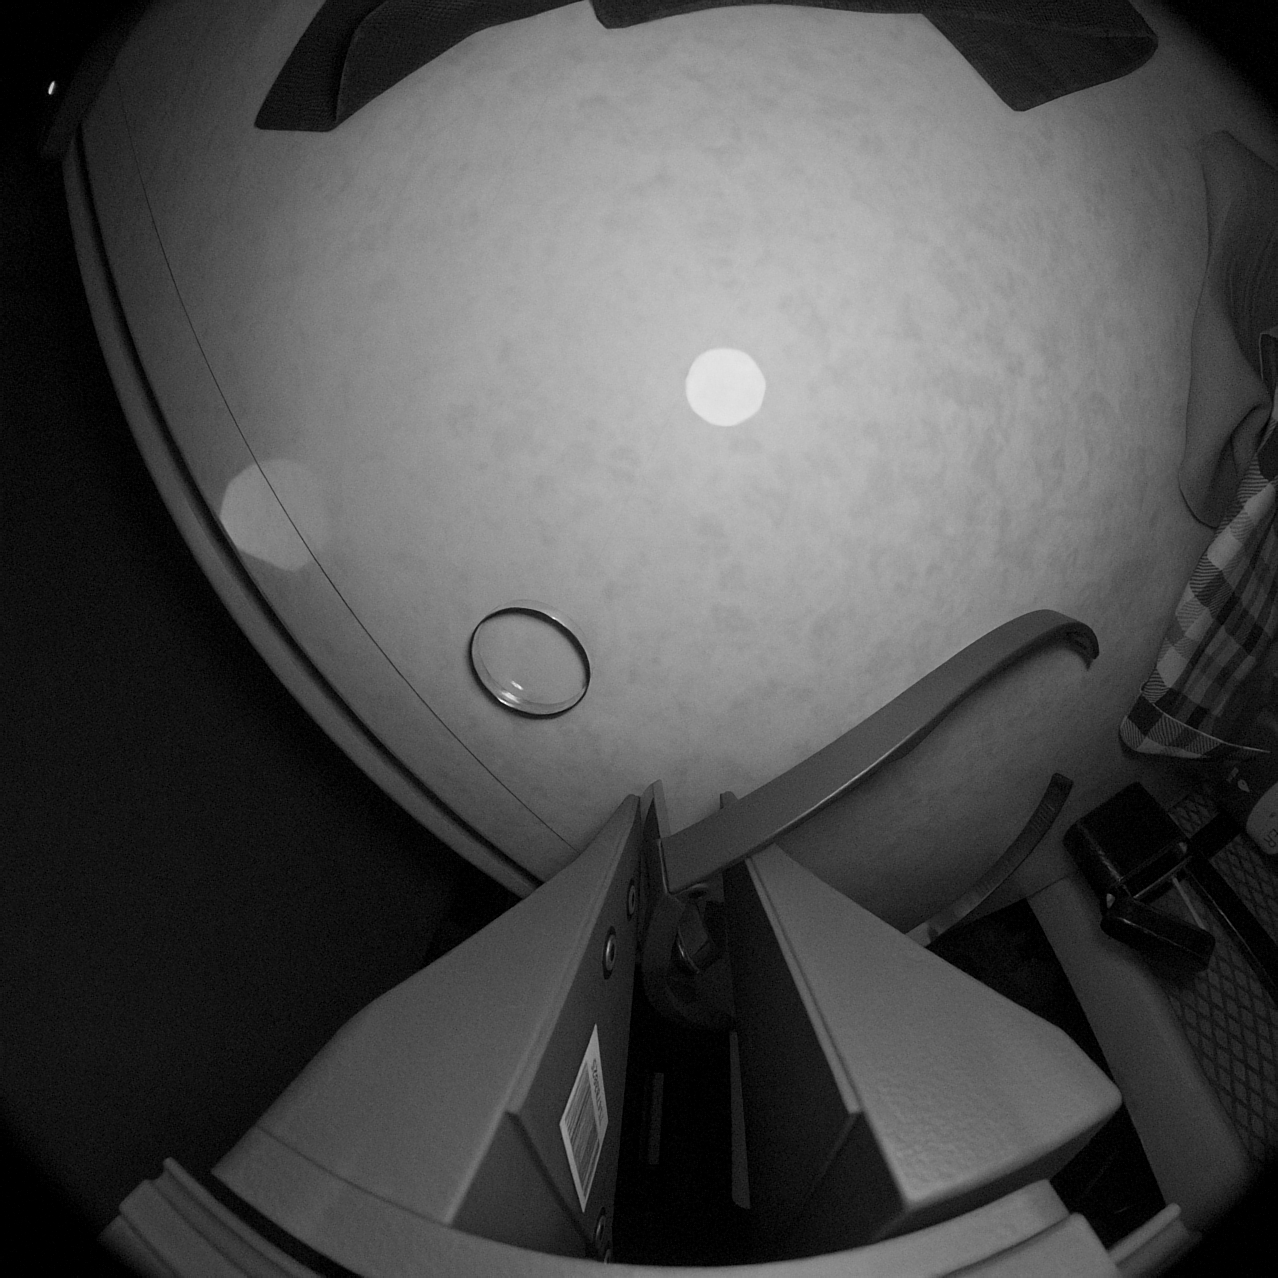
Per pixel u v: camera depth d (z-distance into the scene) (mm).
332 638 85
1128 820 88
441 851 936
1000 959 562
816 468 59
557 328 51
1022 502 56
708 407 56
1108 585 60
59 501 245
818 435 56
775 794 58
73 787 218
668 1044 1939
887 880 125
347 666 90
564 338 51
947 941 722
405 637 82
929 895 136
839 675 78
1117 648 68
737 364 52
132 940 208
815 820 104
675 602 73
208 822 436
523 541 69
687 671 80
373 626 81
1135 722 70
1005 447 51
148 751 372
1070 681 74
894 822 104
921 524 61
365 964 576
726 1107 1554
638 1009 3410
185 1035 192
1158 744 64
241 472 63
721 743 90
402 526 69
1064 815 107
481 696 88
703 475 61
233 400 53
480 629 78
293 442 59
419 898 797
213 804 460
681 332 50
